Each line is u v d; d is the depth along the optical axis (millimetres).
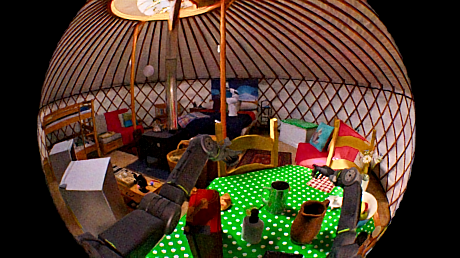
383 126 1719
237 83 5079
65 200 462
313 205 535
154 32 2939
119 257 126
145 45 3302
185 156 505
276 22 2241
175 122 2637
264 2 1786
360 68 1906
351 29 1106
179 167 472
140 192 1381
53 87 1562
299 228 477
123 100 4610
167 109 2562
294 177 1039
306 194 838
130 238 196
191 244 392
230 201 803
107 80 3840
